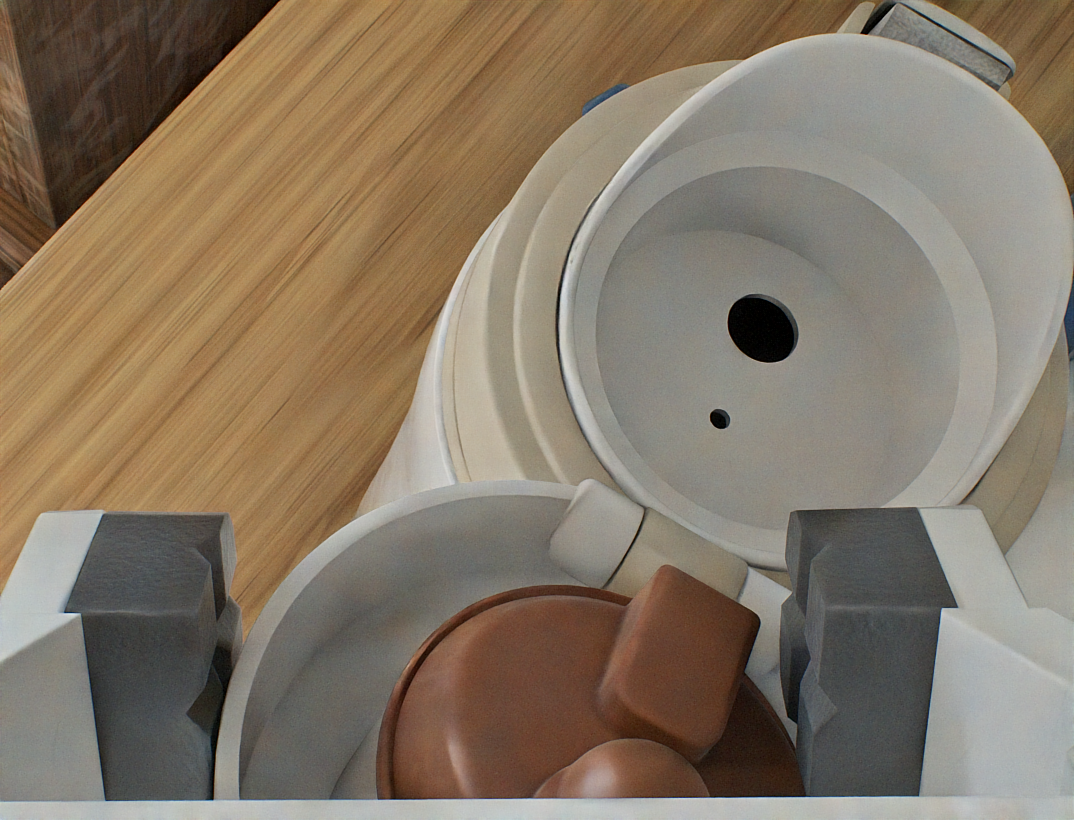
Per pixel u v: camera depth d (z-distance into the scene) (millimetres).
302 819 94
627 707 134
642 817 94
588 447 169
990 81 180
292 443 362
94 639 128
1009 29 413
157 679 130
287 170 375
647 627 139
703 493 185
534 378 170
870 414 194
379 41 386
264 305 368
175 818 94
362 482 363
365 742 145
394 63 385
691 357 191
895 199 183
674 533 161
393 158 380
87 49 746
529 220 175
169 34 823
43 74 724
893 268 189
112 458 355
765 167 183
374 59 385
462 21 390
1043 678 119
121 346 361
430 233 378
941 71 166
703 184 184
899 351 194
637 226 183
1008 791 125
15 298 359
